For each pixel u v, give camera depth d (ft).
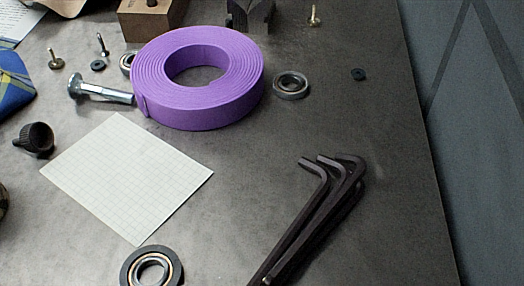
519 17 0.774
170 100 1.135
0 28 1.499
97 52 1.406
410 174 1.068
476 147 0.934
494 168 0.849
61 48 1.423
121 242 0.962
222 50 1.274
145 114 1.203
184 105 1.122
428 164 1.087
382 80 1.293
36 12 1.560
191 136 1.162
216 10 1.551
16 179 1.080
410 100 1.236
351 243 0.951
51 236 0.975
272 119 1.197
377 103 1.230
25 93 1.240
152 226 0.984
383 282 0.892
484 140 0.898
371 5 1.553
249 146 1.136
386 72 1.316
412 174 1.068
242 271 0.913
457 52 1.067
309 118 1.197
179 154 1.120
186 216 1.002
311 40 1.426
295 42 1.421
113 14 1.546
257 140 1.149
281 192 1.040
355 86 1.278
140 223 0.990
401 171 1.074
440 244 0.945
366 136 1.151
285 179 1.065
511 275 0.767
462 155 1.007
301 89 1.243
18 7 1.583
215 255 0.938
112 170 1.090
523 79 0.752
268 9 1.388
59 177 1.079
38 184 1.069
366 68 1.330
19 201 1.038
